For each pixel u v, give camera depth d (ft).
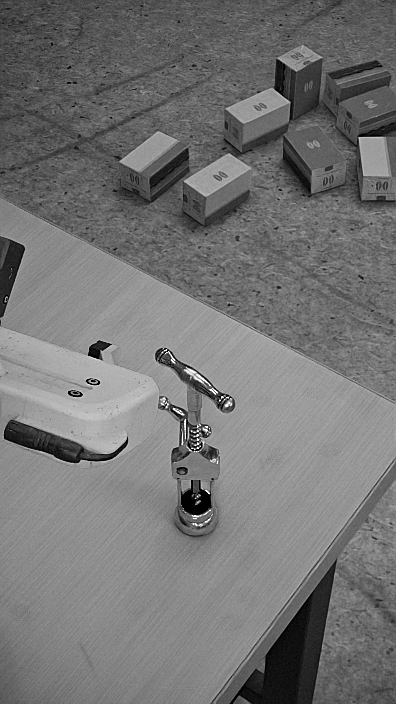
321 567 3.105
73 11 9.427
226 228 7.631
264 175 7.998
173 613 2.975
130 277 3.808
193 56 8.979
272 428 3.381
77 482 3.254
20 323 3.670
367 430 3.374
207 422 3.397
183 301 3.733
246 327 3.654
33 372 2.088
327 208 7.762
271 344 3.605
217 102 8.572
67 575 3.052
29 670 2.869
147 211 7.749
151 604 2.993
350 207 7.768
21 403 1.992
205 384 2.674
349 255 7.452
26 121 8.428
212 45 9.080
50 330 3.649
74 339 3.623
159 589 3.023
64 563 3.077
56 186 7.929
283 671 4.343
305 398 3.457
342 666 5.524
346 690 5.441
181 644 2.916
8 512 3.187
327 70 8.845
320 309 7.127
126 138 8.285
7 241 1.932
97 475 3.270
